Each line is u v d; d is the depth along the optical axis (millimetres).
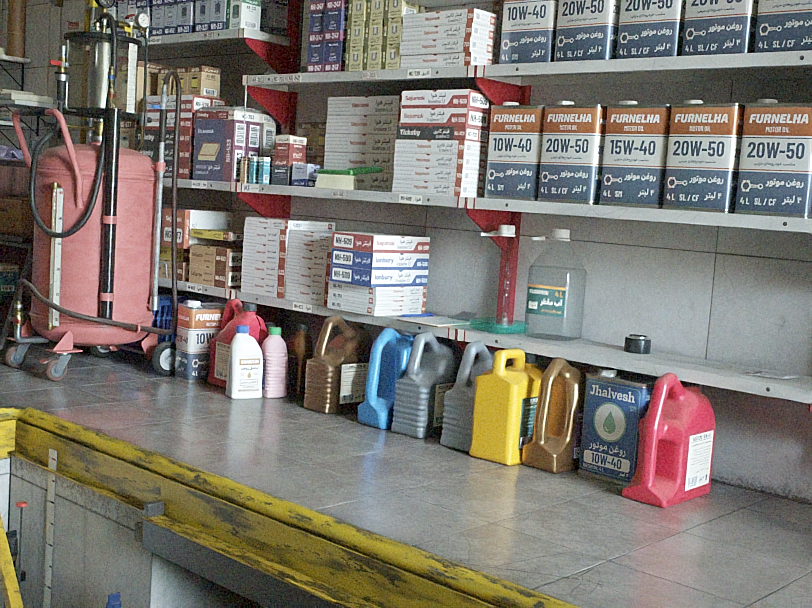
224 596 2543
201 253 3754
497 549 2039
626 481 2579
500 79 2963
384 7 3113
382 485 2438
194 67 3834
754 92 2593
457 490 2439
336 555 1979
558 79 2945
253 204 3651
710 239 2682
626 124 2655
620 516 2320
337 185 3320
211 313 3551
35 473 2719
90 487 2520
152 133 3934
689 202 2541
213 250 3706
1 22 5153
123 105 4086
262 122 3697
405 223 3389
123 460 2490
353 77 3204
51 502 2661
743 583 1942
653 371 2542
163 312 4055
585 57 2741
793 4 2380
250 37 3571
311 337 3486
